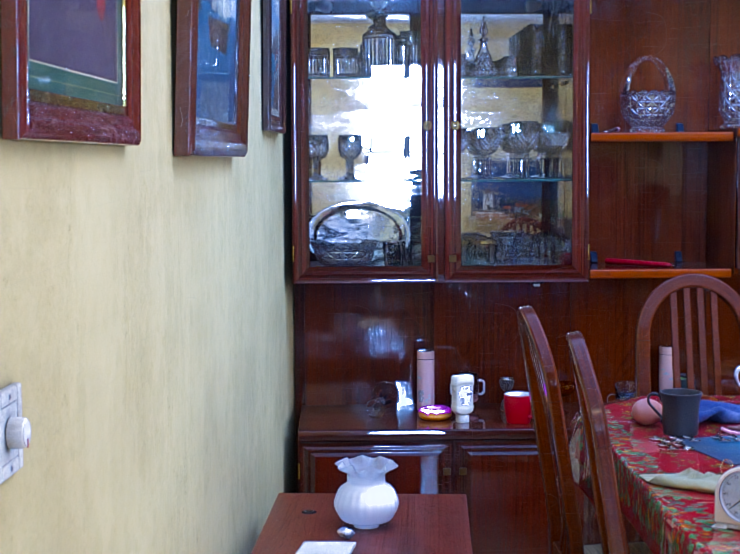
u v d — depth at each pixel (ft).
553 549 10.248
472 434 13.608
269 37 11.672
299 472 13.634
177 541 7.402
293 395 14.933
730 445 9.317
